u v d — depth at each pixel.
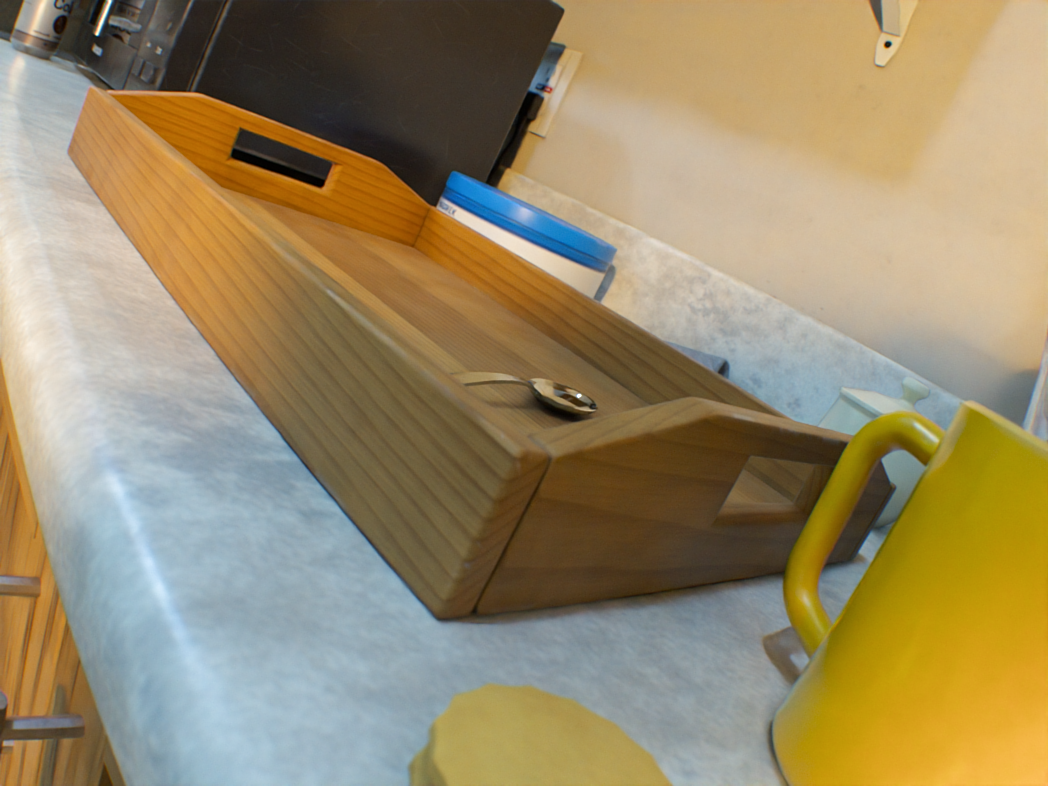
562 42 0.965
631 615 0.220
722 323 0.732
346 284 0.406
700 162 0.797
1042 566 0.129
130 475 0.170
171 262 0.298
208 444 0.201
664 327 0.777
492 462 0.169
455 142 0.846
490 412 0.180
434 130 0.823
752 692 0.206
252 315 0.246
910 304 0.626
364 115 0.767
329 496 0.207
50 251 0.276
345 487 0.202
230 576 0.153
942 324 0.604
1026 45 0.565
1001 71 0.581
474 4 0.776
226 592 0.148
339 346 0.212
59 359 0.208
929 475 0.166
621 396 0.454
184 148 0.483
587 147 0.911
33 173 0.365
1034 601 0.129
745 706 0.197
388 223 0.612
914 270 0.626
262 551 0.167
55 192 0.350
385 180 0.591
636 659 0.197
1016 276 0.562
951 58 0.615
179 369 0.236
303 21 0.683
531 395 0.364
